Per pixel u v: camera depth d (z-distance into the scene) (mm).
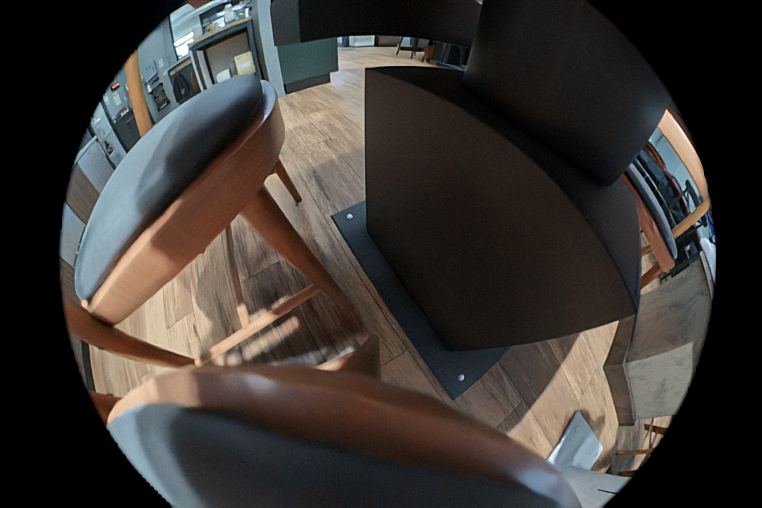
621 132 62
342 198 636
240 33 585
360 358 145
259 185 138
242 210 142
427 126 182
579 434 283
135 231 61
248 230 563
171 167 69
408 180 269
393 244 444
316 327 458
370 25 146
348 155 742
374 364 147
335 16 115
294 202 620
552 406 366
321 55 972
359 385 58
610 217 100
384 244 498
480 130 134
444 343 455
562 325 140
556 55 56
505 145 123
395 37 2813
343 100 1030
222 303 453
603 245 84
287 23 121
